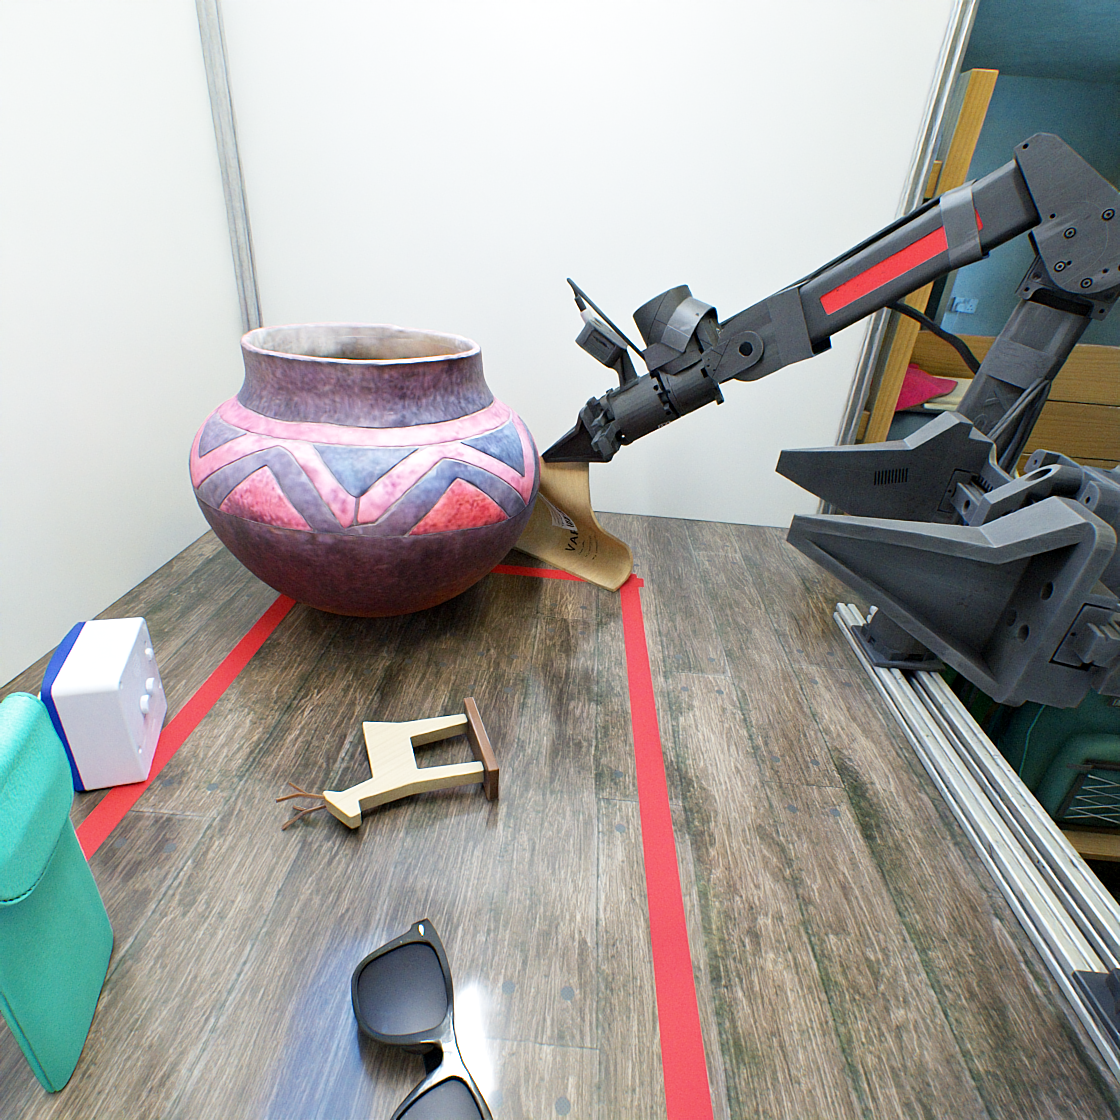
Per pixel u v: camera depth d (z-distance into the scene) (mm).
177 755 500
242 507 539
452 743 535
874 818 496
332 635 658
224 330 842
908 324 919
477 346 633
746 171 792
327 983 360
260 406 560
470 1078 305
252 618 675
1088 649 182
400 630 676
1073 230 458
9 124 516
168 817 450
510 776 507
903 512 305
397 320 891
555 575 807
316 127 793
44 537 584
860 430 996
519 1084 324
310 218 839
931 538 206
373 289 874
